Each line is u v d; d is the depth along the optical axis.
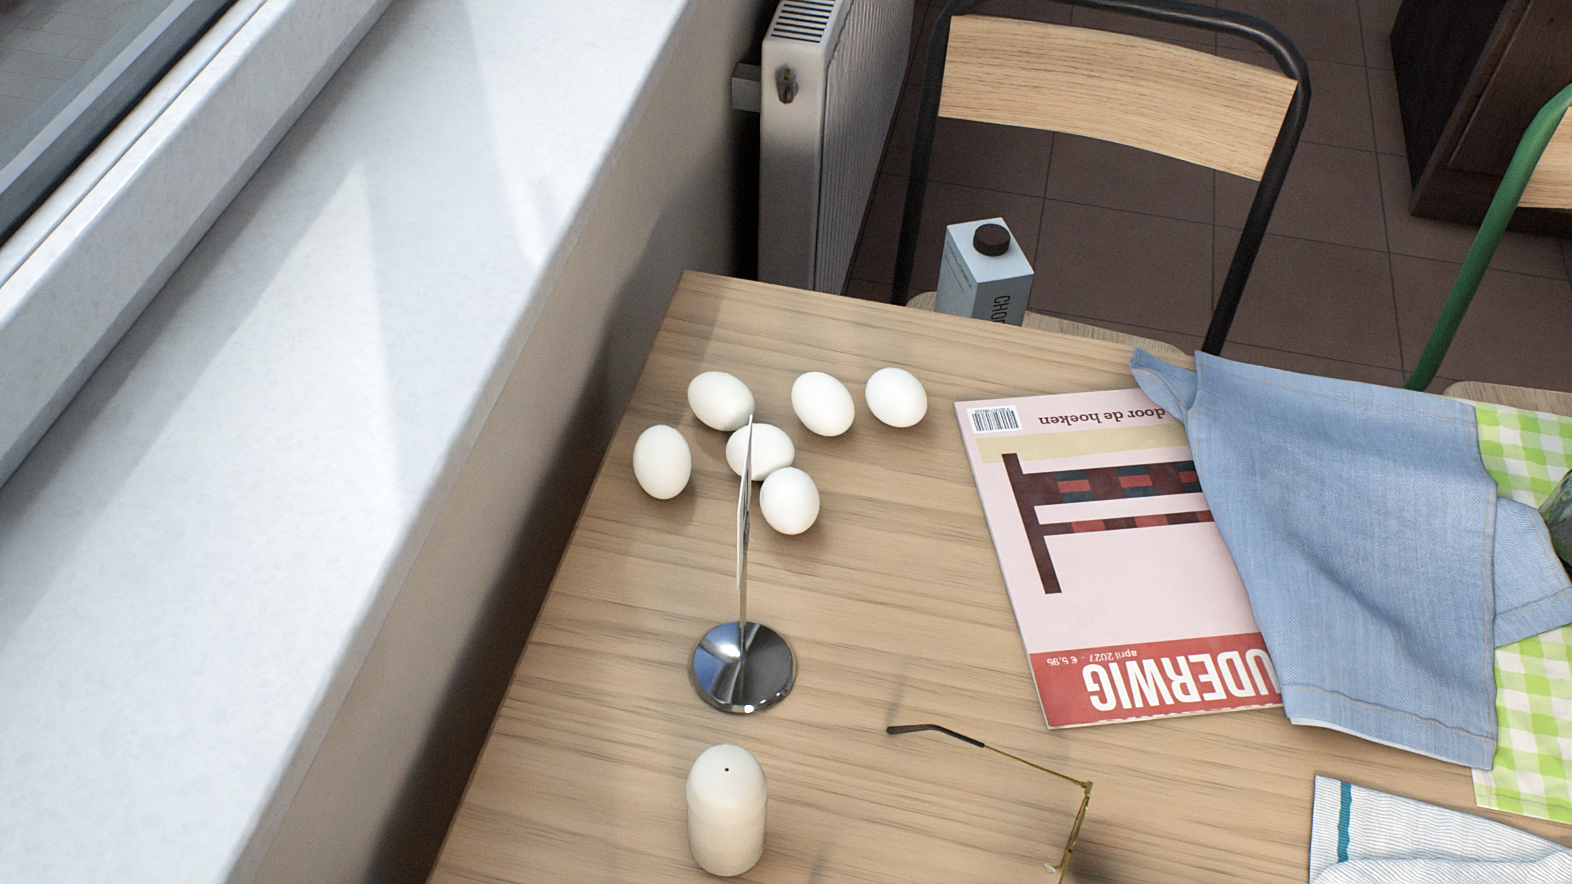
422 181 0.916
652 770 0.820
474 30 1.044
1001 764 0.828
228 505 0.724
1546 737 0.849
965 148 2.498
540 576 1.085
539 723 0.840
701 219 1.435
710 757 0.728
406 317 0.826
